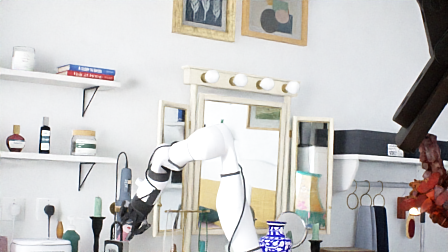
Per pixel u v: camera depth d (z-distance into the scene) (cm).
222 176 204.4
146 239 285.0
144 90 286.4
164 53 292.1
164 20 292.5
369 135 324.5
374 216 333.3
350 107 350.5
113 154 277.9
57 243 228.9
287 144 316.1
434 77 30.6
